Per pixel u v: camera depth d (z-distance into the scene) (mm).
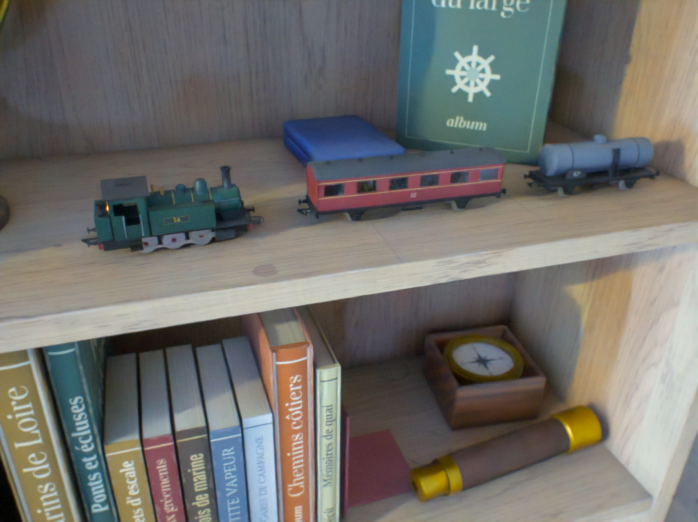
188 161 576
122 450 461
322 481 541
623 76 605
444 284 806
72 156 583
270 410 489
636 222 472
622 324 653
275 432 499
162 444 467
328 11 605
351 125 599
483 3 533
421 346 843
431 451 694
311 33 610
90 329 359
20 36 534
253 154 596
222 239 421
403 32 569
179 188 408
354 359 816
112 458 461
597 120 648
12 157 576
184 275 390
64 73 558
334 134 573
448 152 470
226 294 377
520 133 570
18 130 567
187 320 376
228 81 606
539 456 658
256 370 533
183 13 566
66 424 436
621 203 504
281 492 536
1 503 524
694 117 534
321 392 495
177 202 407
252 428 487
